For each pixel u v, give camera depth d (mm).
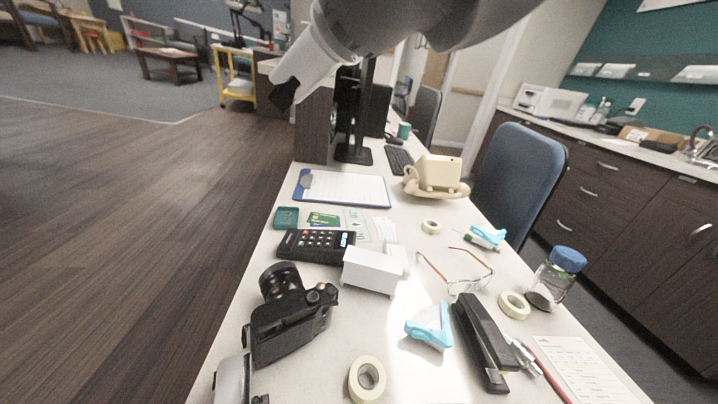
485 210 1171
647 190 1534
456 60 3808
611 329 1572
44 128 2427
